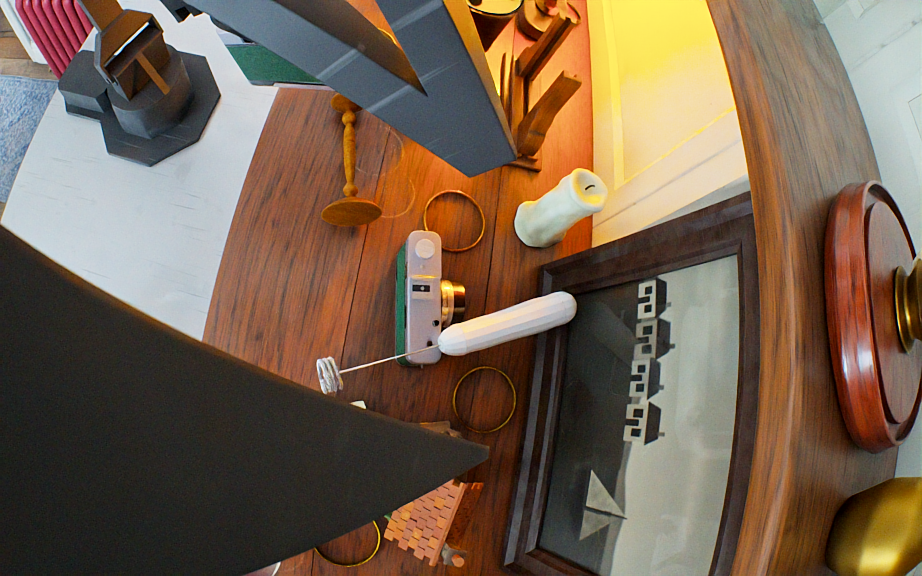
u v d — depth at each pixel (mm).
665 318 337
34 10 777
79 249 489
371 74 69
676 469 278
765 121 134
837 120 160
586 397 396
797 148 134
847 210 115
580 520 346
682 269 333
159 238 532
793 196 124
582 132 576
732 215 282
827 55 186
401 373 432
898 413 95
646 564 264
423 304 387
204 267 542
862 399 95
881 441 93
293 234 438
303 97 480
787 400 104
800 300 112
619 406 355
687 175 375
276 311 414
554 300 416
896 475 118
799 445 98
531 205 496
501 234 501
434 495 324
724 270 293
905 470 113
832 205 126
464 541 399
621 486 320
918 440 112
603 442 357
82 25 908
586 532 334
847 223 112
